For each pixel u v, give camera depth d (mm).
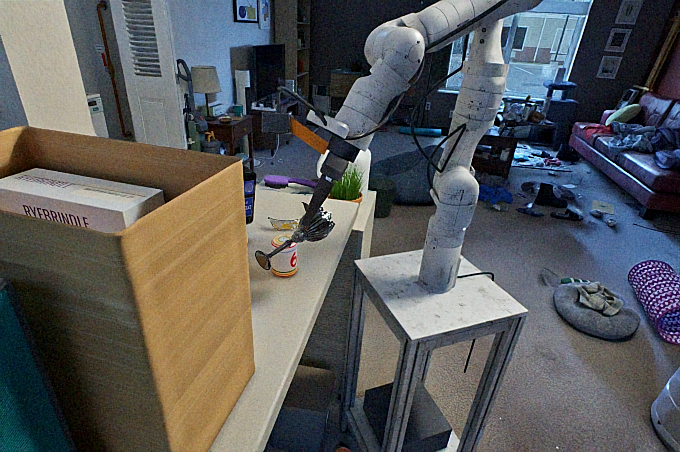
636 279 2335
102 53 2752
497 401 1643
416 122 6220
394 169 3728
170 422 370
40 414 300
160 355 336
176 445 388
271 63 4492
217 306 424
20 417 282
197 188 347
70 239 277
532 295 2335
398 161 3745
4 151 469
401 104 6207
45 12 536
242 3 3984
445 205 894
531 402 1649
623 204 3744
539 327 2080
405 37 592
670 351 1973
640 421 1596
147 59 2603
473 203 899
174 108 2719
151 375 331
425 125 6285
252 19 4261
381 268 1108
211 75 3196
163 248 316
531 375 1781
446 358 1844
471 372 1776
